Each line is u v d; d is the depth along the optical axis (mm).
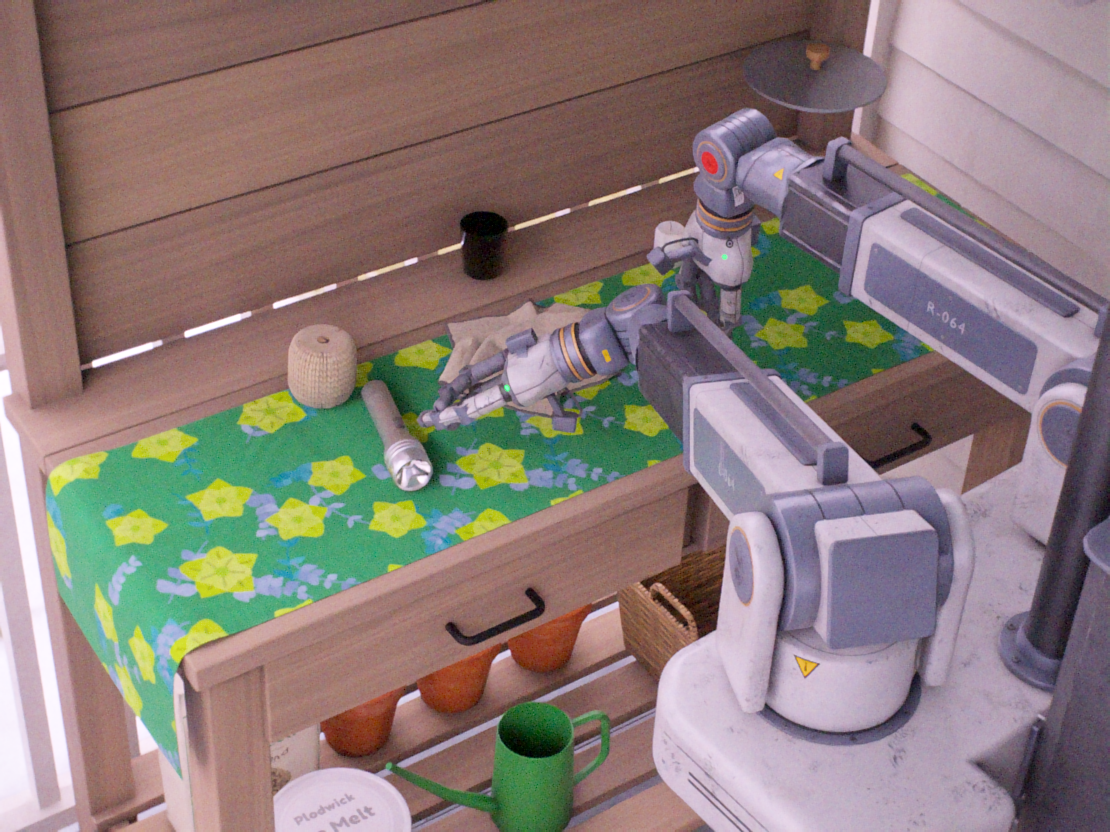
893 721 1530
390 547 1992
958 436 2418
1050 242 2650
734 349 1721
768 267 2436
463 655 2079
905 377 2272
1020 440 2533
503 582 2053
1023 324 1673
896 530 1422
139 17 2011
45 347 2110
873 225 1775
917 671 1556
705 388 1715
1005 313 1685
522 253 2436
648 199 2552
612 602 2933
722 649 1547
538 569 2075
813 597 1435
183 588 1925
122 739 2501
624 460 2122
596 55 2405
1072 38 2496
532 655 2761
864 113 2842
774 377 1738
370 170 2295
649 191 2568
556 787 2501
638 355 1921
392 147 2296
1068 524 1497
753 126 1924
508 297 2362
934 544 1422
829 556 1407
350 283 2366
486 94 2336
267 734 1971
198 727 1964
